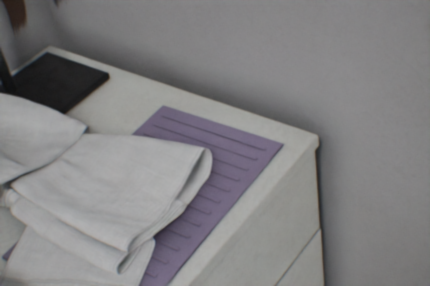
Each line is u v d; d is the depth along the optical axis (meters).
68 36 1.128
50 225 0.774
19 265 0.768
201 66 0.970
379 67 0.783
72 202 0.789
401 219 0.913
